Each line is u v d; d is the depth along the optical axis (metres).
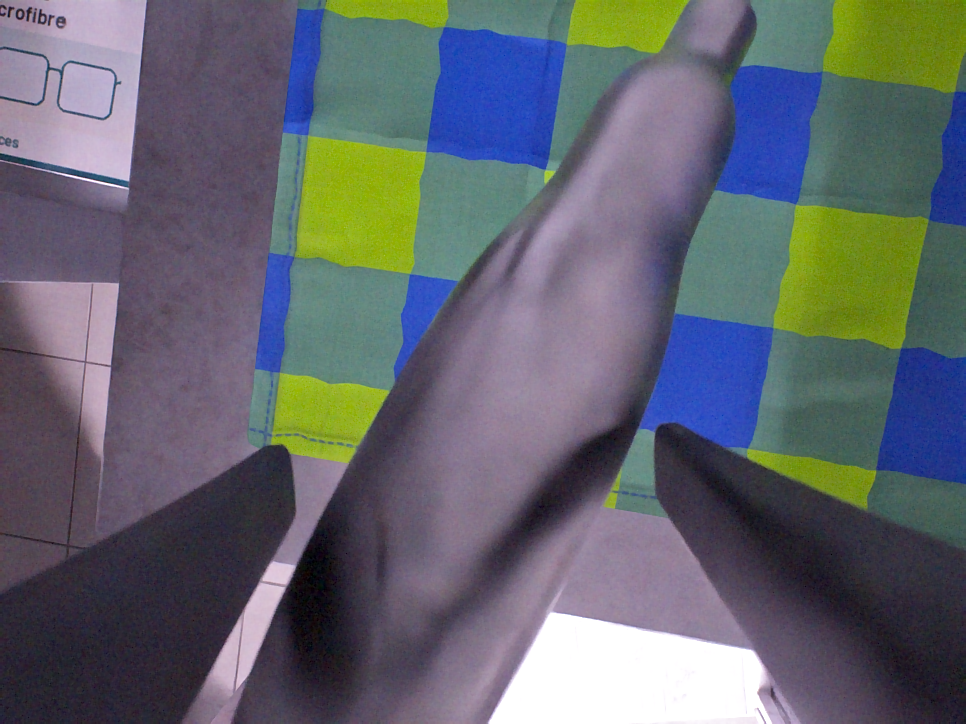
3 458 1.220
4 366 1.205
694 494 0.079
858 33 0.209
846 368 0.218
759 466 0.074
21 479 1.220
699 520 0.078
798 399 0.220
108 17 0.532
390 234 0.226
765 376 0.220
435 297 0.227
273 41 0.225
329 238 0.228
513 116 0.220
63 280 0.337
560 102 0.218
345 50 0.222
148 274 0.235
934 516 0.219
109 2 0.531
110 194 0.585
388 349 0.229
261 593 1.201
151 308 0.236
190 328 0.235
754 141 0.214
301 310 0.231
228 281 0.233
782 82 0.212
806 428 0.220
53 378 1.199
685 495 0.083
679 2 0.213
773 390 0.220
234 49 0.226
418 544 0.074
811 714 0.053
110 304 1.179
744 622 0.066
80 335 1.189
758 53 0.212
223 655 1.217
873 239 0.214
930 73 0.209
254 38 0.225
